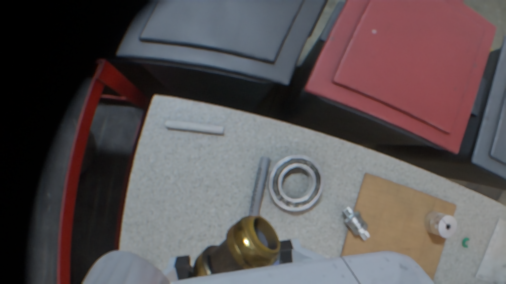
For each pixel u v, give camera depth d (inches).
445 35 24.20
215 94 27.33
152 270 2.28
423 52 23.98
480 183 45.84
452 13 23.58
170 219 16.77
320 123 35.17
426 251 26.50
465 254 28.76
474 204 27.53
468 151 32.14
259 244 6.99
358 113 24.55
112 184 22.11
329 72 21.70
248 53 17.88
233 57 17.79
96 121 18.77
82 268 22.35
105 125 19.56
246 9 16.19
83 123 10.31
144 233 16.07
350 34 21.12
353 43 21.15
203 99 30.70
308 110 29.30
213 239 18.63
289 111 35.27
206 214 17.91
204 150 16.54
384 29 21.72
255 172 18.65
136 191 15.00
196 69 17.22
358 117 27.23
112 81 11.57
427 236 26.09
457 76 26.25
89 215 21.49
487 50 27.11
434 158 38.67
